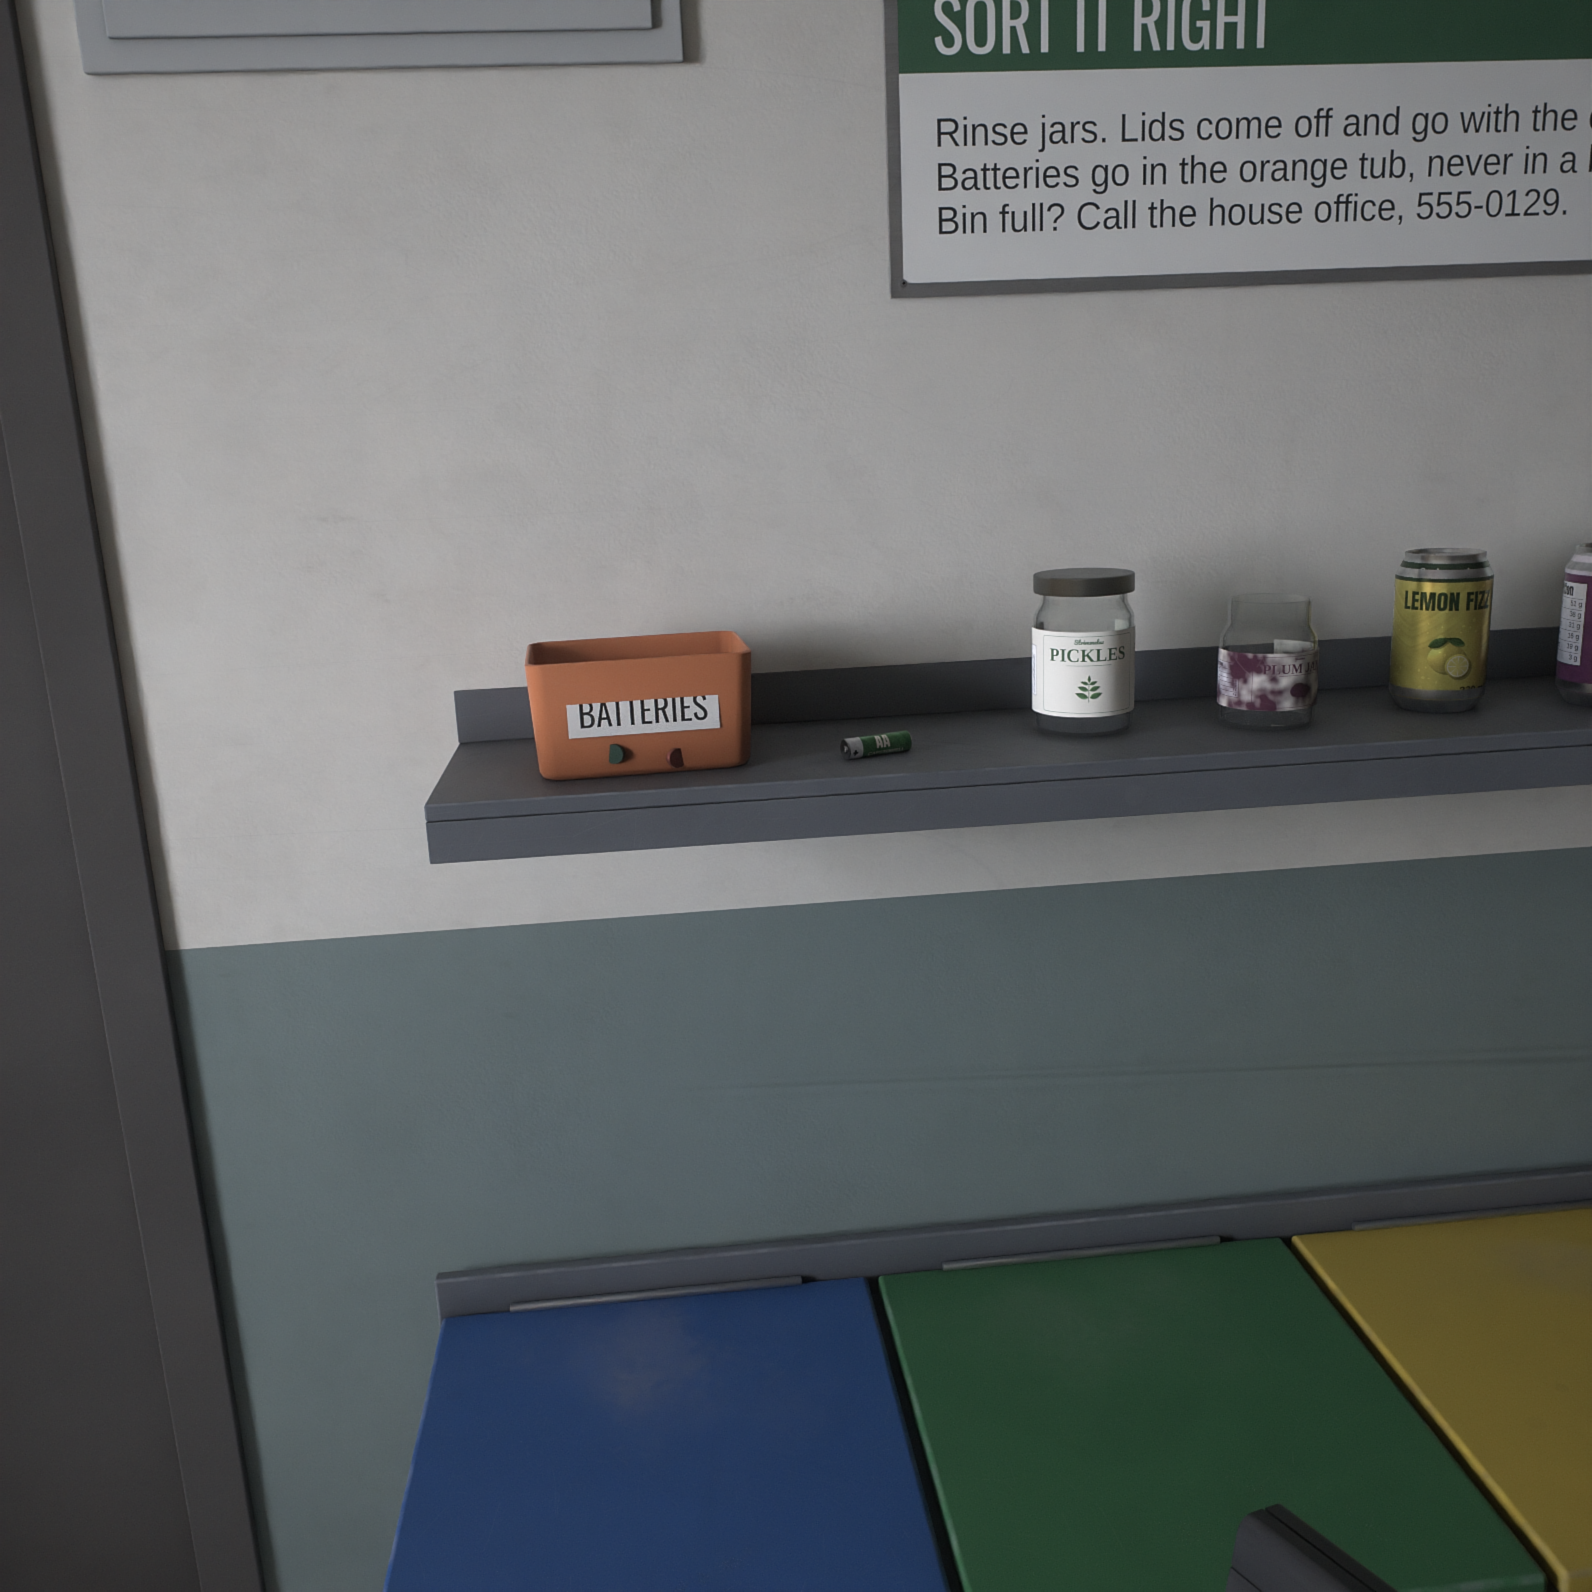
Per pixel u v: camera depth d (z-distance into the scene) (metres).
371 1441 1.248
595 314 1.045
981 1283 1.202
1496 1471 0.969
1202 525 1.129
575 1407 1.071
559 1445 1.032
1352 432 1.123
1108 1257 1.231
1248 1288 1.180
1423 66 1.058
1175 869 1.196
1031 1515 0.948
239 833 1.109
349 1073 1.165
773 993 1.186
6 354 1.003
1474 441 1.135
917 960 1.192
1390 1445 0.997
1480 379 1.123
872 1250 1.220
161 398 1.029
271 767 1.100
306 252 1.016
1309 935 1.223
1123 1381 1.074
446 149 1.009
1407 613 1.057
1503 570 1.163
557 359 1.050
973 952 1.196
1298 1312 1.146
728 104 1.021
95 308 1.010
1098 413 1.100
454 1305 1.192
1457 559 1.034
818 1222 1.241
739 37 1.011
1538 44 1.062
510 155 1.014
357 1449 1.248
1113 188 1.056
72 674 1.059
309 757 1.101
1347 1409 1.034
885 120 1.031
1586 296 1.116
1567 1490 0.949
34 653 1.160
